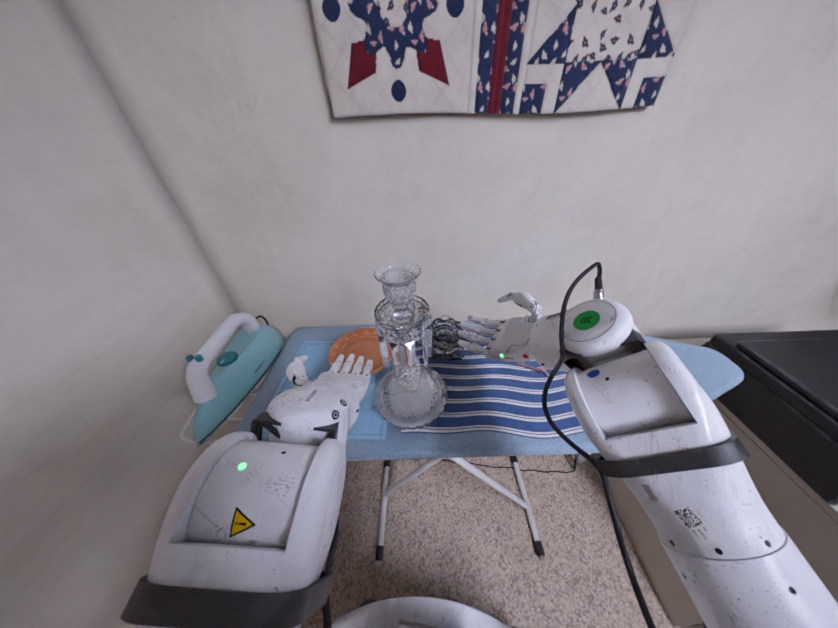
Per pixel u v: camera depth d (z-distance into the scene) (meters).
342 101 0.479
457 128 0.521
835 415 0.476
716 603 0.180
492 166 0.563
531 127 0.522
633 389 0.228
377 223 0.633
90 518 0.427
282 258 0.684
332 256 0.683
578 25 0.423
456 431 0.480
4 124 0.351
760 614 0.165
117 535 0.464
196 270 0.650
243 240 0.653
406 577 0.936
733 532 0.181
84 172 0.435
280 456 0.191
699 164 0.567
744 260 0.711
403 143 0.535
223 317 0.733
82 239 0.430
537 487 1.150
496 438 0.468
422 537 1.024
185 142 0.527
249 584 0.142
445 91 0.475
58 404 0.395
